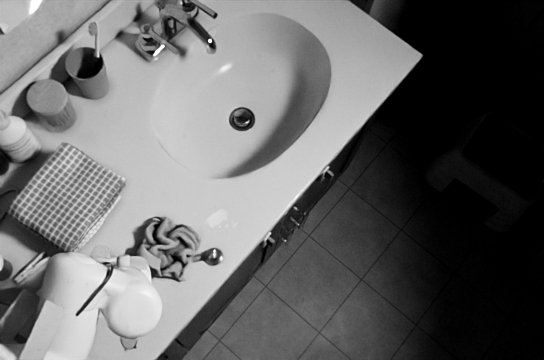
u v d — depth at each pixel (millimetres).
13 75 1133
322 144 1240
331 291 1981
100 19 1203
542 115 1957
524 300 2015
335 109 1269
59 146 1119
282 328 1931
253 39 1414
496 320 1986
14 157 1148
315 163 1225
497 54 1890
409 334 1952
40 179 1100
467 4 1819
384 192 2112
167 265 1121
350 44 1325
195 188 1190
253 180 1204
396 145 2176
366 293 1987
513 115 2053
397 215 2086
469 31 1898
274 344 1913
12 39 1063
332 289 1984
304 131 1251
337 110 1269
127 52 1282
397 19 1802
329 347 1921
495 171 1925
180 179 1194
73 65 1186
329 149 1237
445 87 2202
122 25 1280
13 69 1121
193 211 1174
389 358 1922
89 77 1252
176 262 1119
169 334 1093
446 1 1869
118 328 741
